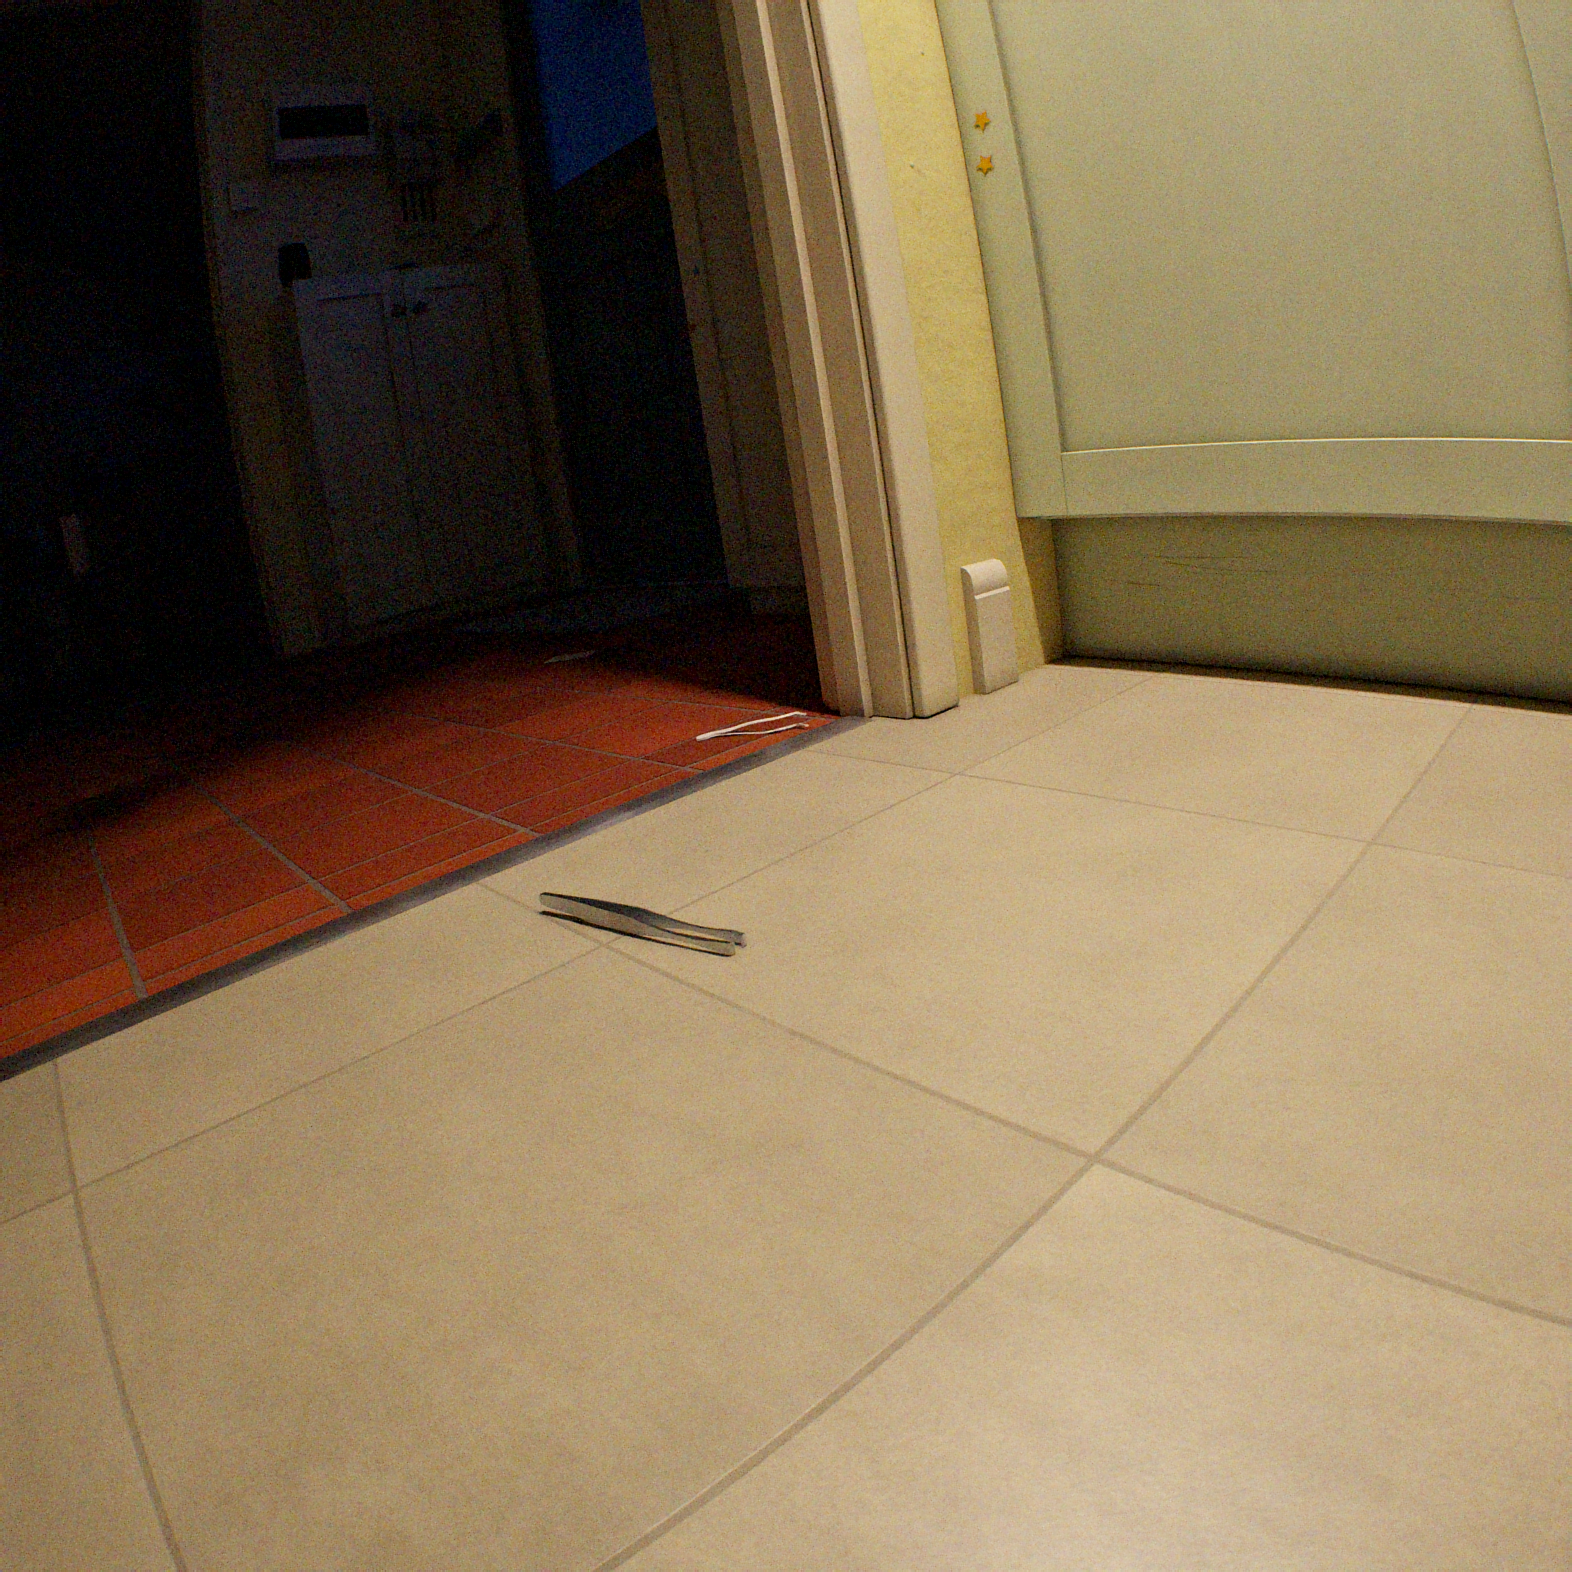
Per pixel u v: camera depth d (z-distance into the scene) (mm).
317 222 2305
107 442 4163
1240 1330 236
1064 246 814
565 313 2357
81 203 3156
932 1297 273
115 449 4201
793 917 541
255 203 2154
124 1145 390
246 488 2349
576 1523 209
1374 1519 168
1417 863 471
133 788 1200
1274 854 515
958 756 767
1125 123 720
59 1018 533
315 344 2148
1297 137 621
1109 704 844
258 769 1154
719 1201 330
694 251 1426
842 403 820
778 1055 414
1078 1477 204
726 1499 214
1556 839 460
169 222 3458
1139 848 554
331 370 2197
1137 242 762
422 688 1519
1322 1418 200
